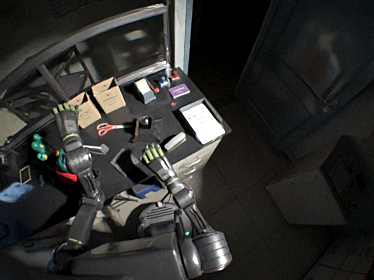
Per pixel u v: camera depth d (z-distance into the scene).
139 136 0.763
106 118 0.832
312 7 0.629
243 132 1.903
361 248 0.722
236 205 1.544
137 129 0.782
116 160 0.723
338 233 1.236
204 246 0.320
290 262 1.246
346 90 0.731
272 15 0.984
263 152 1.801
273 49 1.172
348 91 0.718
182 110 0.840
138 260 0.271
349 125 0.890
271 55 1.232
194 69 2.335
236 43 2.759
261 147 1.828
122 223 1.426
